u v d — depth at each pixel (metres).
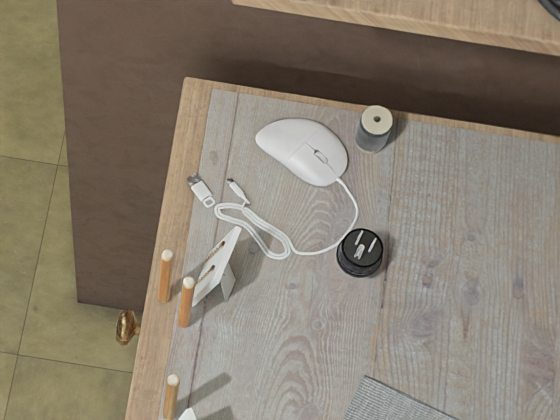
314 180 1.196
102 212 1.635
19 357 1.901
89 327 1.926
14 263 1.956
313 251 1.177
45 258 1.963
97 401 1.884
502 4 0.888
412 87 1.269
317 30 1.204
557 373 1.148
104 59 1.303
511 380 1.143
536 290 1.177
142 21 1.232
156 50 1.274
